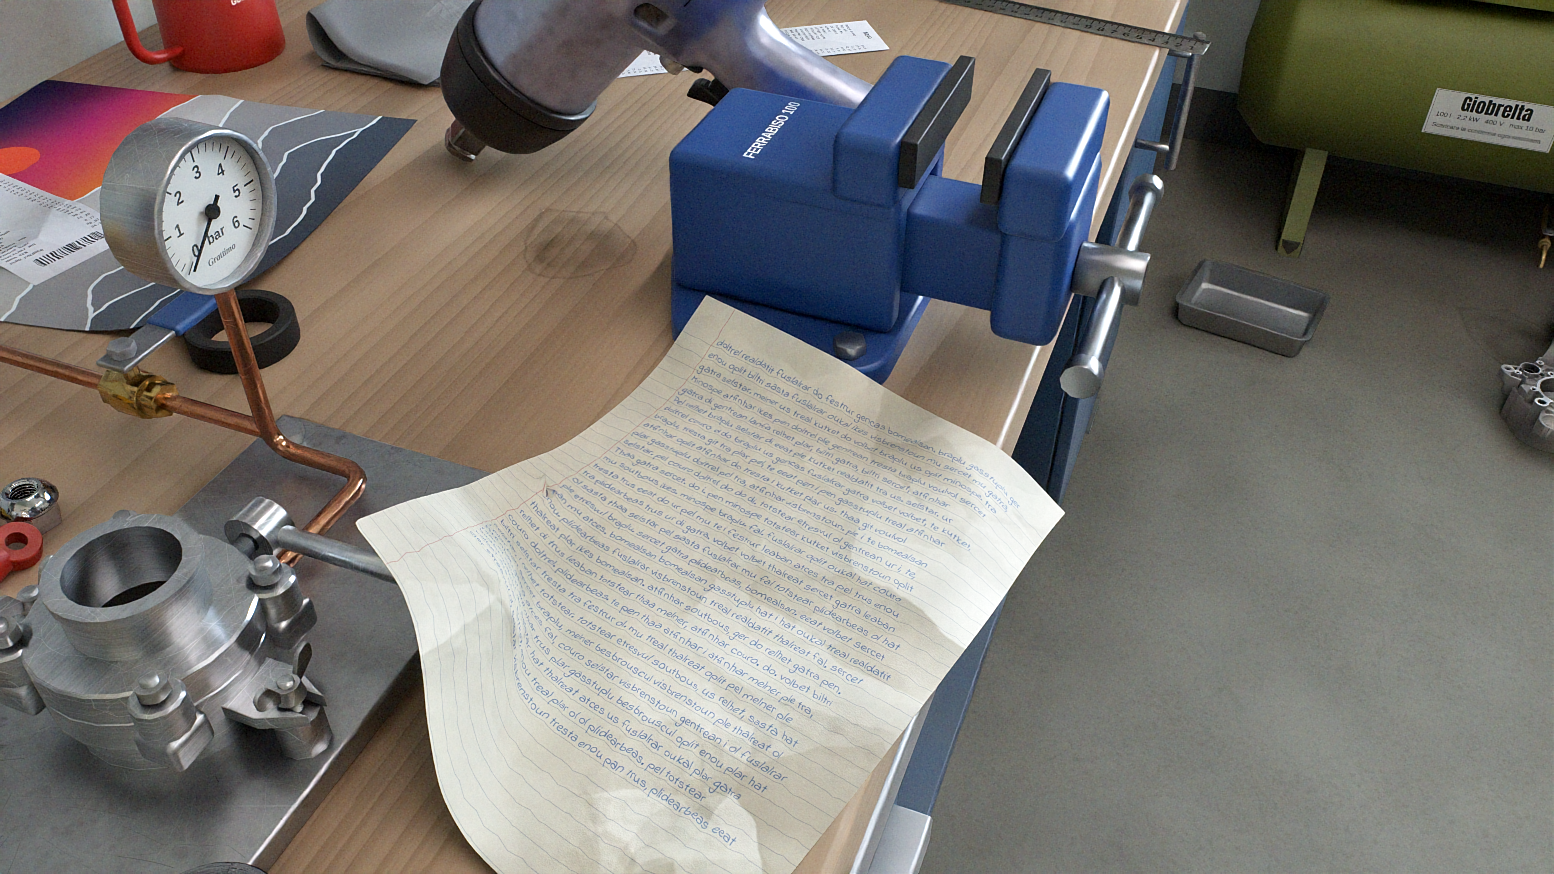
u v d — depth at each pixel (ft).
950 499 1.893
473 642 1.489
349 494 1.772
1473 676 5.467
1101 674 5.443
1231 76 8.864
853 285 2.084
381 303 2.268
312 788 1.459
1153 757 5.122
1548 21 6.961
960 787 5.000
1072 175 1.830
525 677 1.601
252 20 2.954
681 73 3.017
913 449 1.981
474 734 1.489
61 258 2.354
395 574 1.400
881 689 1.623
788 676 1.637
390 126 2.781
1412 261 8.013
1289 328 7.414
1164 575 5.895
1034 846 4.806
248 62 2.987
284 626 1.505
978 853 4.780
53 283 2.296
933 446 1.984
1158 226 8.291
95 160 2.644
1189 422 6.754
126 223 1.524
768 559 1.796
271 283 2.311
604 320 2.239
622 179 2.623
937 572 1.781
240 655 1.443
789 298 2.147
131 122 2.777
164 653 1.407
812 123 2.143
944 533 1.838
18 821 1.416
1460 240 8.216
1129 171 4.351
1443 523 6.191
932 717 4.524
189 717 1.381
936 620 1.719
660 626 1.698
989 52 3.136
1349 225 8.339
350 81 2.955
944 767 4.368
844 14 3.305
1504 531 6.155
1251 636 5.620
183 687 1.375
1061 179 1.819
